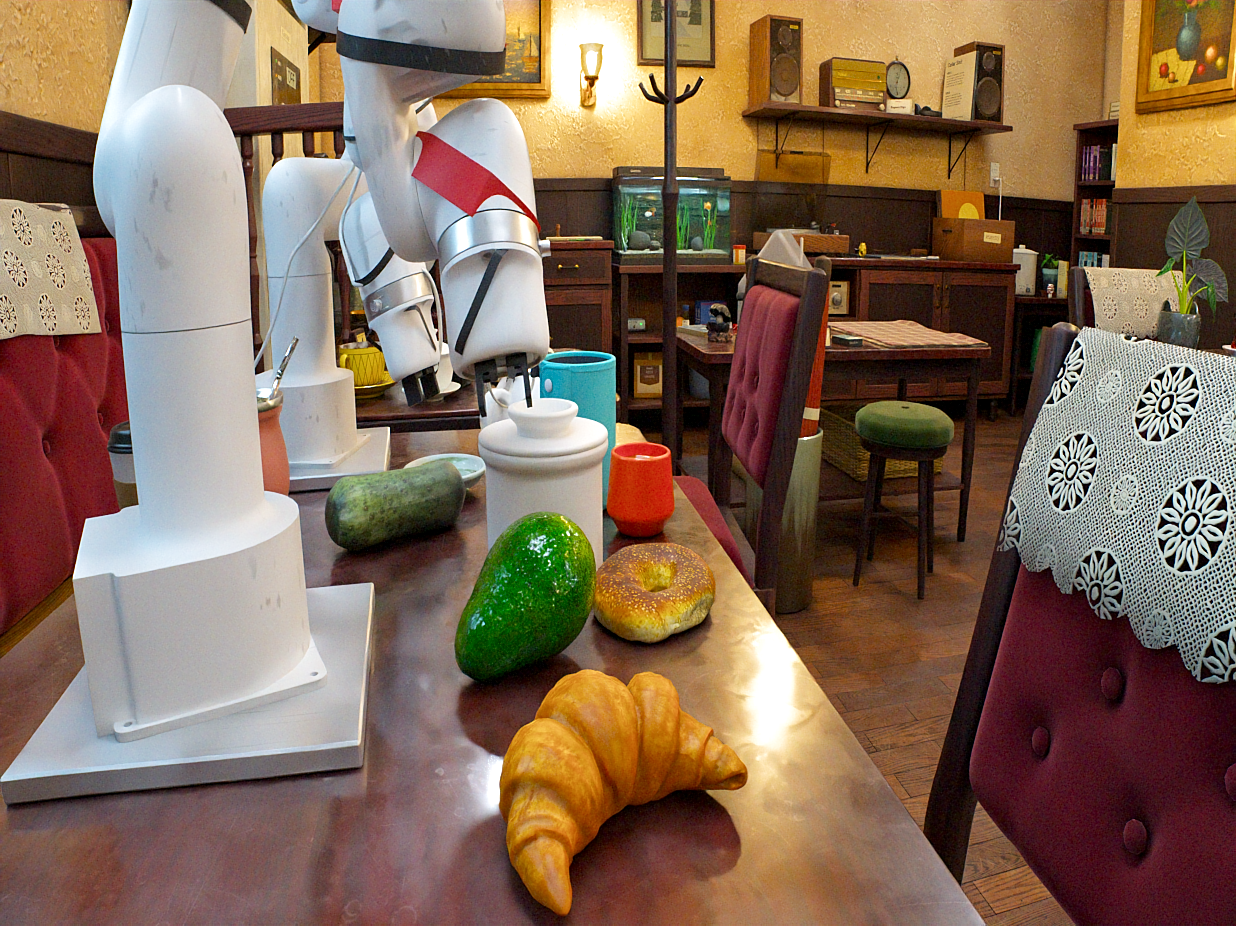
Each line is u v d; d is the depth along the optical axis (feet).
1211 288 5.619
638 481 2.325
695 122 13.807
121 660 1.291
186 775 1.252
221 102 1.711
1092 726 1.681
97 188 1.450
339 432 2.974
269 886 1.069
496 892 1.089
